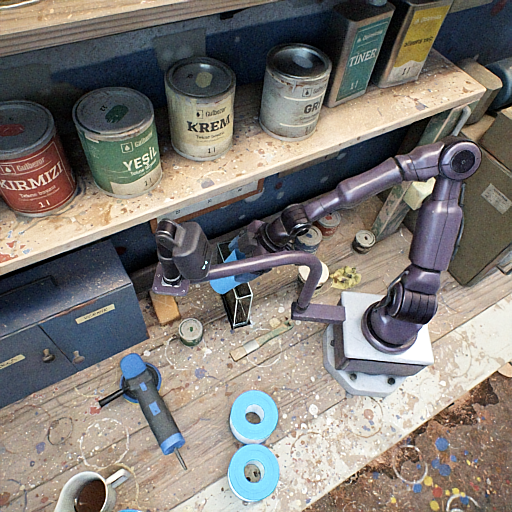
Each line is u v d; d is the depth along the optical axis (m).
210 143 0.682
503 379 2.026
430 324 1.186
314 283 0.846
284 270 1.243
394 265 1.289
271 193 1.227
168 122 0.758
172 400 1.009
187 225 0.598
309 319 0.977
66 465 0.913
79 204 0.637
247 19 0.737
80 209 0.632
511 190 1.000
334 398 1.046
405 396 1.064
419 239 0.775
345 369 1.003
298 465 0.953
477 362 1.134
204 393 1.026
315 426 1.004
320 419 1.014
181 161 0.706
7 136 0.534
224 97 0.623
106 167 0.595
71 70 0.646
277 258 0.728
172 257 0.614
